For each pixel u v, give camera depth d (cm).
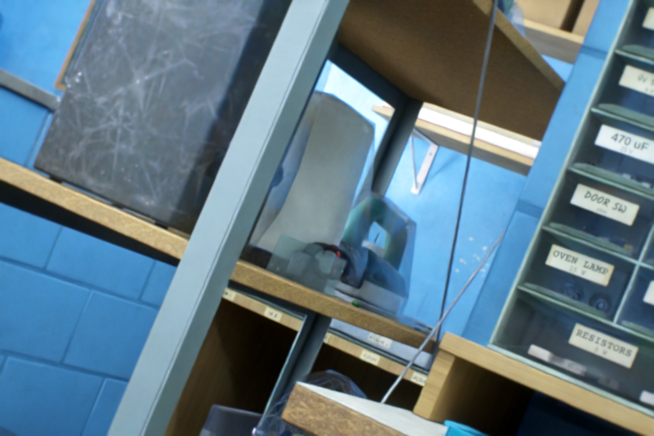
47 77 479.5
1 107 291.5
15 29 490.1
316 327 222.2
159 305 364.6
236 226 118.6
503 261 166.3
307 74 119.8
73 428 351.2
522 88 177.0
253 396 398.5
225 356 378.5
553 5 379.1
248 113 119.7
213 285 118.7
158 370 118.2
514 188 401.4
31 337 325.2
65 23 481.2
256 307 353.2
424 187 413.0
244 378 390.9
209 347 370.3
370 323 147.6
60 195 126.6
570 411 159.4
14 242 309.2
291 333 404.6
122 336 355.4
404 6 158.5
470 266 402.1
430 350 163.1
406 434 113.5
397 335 154.2
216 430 358.8
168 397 118.7
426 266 407.7
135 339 360.7
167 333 118.5
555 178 165.8
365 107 426.5
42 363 332.2
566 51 388.3
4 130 294.6
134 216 137.1
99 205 124.6
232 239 118.8
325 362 411.9
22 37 487.9
